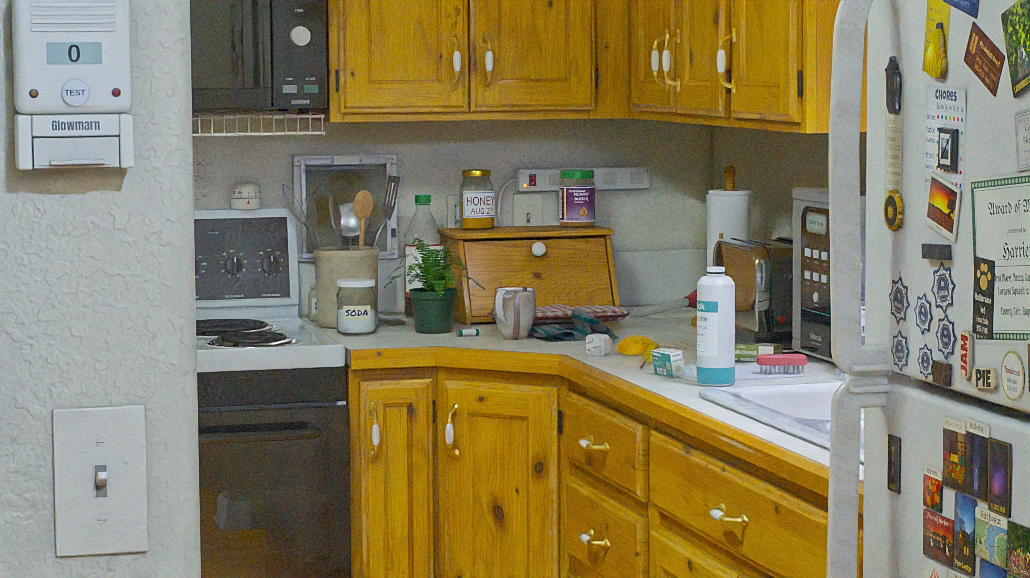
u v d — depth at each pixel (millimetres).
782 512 3622
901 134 2868
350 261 5202
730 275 4991
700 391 4166
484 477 4874
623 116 5298
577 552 4682
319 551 4850
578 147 5601
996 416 2666
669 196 5673
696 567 4008
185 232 1819
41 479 1804
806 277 4641
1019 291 2589
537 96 5220
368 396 4872
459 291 5315
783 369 4441
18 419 1795
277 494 4815
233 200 5345
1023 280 2579
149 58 1796
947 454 2769
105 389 1811
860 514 3387
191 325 1830
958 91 2715
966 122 2700
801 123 4336
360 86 5112
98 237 1799
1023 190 2573
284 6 5000
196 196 5370
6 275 1783
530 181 5541
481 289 5298
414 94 5145
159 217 1810
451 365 4876
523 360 4791
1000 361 2638
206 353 4787
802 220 4659
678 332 5120
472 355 4849
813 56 4305
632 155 5639
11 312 1787
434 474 4947
